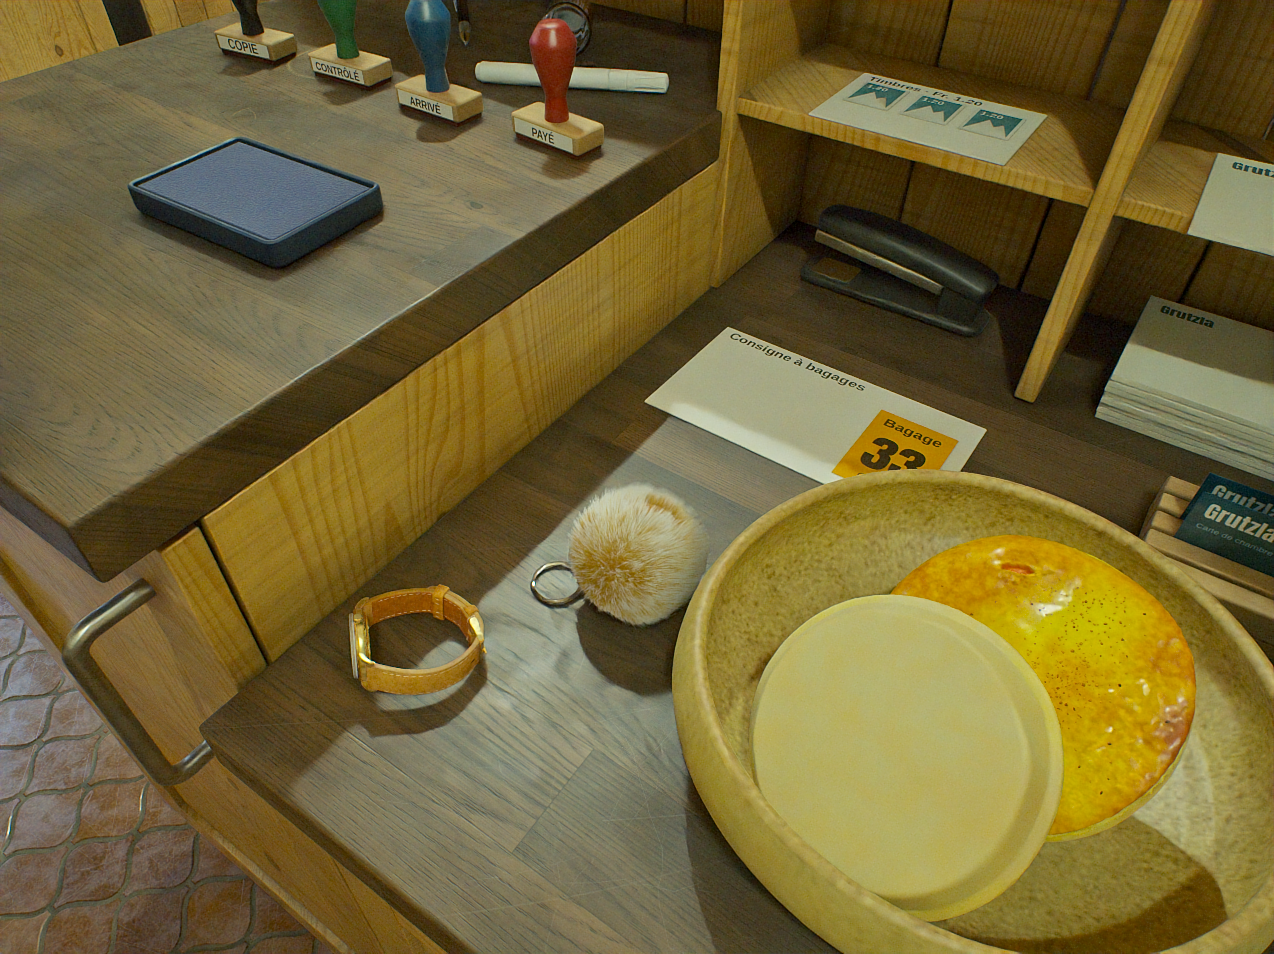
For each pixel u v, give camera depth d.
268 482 0.397
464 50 0.687
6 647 1.356
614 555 0.431
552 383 0.566
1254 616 0.444
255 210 0.468
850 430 0.578
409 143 0.564
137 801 1.182
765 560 0.443
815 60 0.651
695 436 0.575
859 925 0.296
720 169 0.634
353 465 0.440
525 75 0.626
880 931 0.292
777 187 0.717
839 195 0.752
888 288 0.691
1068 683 0.331
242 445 0.376
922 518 0.465
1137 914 0.339
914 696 0.320
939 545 0.465
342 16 0.605
